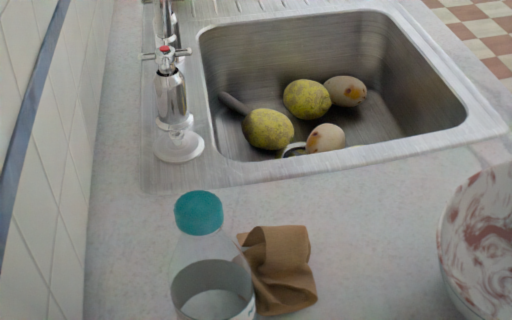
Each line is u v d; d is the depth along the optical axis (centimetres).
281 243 48.6
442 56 88.4
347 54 109.5
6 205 32.8
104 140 73.0
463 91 79.1
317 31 106.6
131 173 66.9
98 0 92.2
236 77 107.5
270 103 110.2
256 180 64.8
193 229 32.6
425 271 50.5
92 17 84.0
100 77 85.1
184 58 91.3
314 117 101.6
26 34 45.9
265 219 59.3
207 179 65.3
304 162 67.5
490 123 71.5
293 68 108.8
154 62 91.2
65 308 41.5
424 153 67.5
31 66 46.3
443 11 310.0
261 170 66.5
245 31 104.2
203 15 108.1
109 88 84.9
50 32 53.5
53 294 39.3
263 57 106.8
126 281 51.2
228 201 62.1
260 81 108.7
